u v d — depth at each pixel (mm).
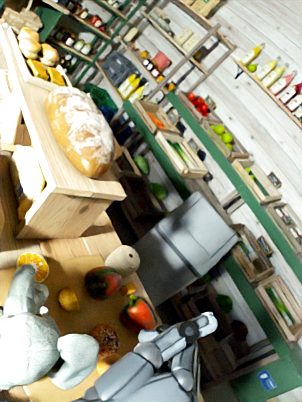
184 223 1521
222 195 2618
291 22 2302
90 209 671
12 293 368
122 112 2462
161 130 2245
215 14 2767
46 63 814
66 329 563
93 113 611
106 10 2929
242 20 2587
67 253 702
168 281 1573
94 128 586
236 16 2626
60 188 535
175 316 2158
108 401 135
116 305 704
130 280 801
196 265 1490
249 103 2518
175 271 1542
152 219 2516
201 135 2354
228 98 2640
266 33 2441
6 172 721
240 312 2431
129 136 3110
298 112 2143
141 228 2348
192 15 2805
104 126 614
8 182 705
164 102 2621
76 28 2951
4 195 670
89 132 578
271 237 1981
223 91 2674
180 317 1986
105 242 831
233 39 2637
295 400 2065
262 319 1637
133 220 2341
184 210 1537
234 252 1815
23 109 623
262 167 2420
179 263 1522
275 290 1892
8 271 553
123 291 747
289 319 1721
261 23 2471
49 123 631
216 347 1841
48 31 2298
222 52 2701
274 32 2396
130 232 2464
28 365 303
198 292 2326
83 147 571
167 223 1506
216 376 1798
